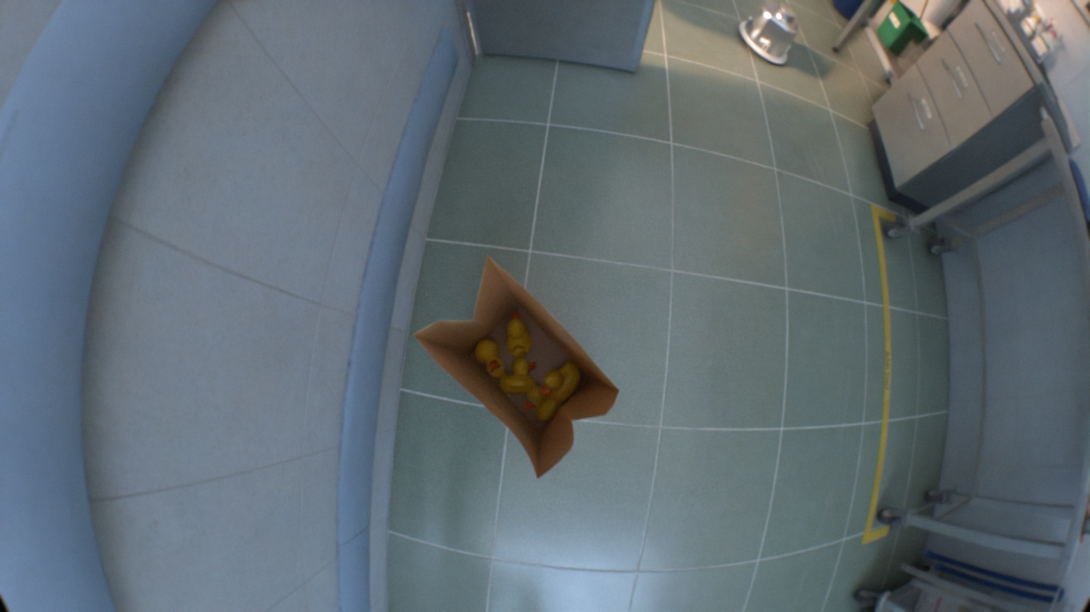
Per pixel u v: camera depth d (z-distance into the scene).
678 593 0.729
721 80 1.087
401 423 0.849
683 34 1.141
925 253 0.938
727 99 1.066
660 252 0.942
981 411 0.549
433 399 0.864
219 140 0.259
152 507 0.157
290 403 0.436
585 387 0.776
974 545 0.379
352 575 0.547
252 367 0.355
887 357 0.853
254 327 0.359
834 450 0.799
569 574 0.756
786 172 1.004
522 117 1.043
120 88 0.100
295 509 0.420
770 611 0.685
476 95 1.067
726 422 0.838
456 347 0.723
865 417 0.814
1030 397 0.334
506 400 0.784
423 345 0.477
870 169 1.018
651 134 1.027
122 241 0.153
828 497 0.765
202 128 0.230
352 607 0.520
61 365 0.071
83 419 0.097
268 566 0.324
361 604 0.561
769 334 0.887
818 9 1.264
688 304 0.910
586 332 0.898
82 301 0.099
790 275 0.924
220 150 0.264
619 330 0.898
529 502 0.804
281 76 0.330
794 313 0.898
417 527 0.785
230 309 0.314
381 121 0.620
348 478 0.580
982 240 0.673
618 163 1.003
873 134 1.040
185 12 0.135
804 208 0.974
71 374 0.082
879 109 0.933
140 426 0.167
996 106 0.337
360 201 0.601
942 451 0.745
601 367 0.878
